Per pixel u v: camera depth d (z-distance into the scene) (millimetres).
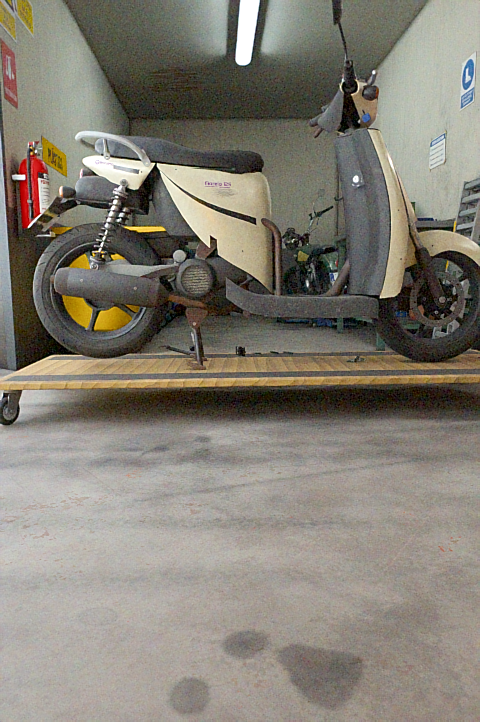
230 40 5048
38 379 1994
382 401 2297
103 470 1499
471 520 1170
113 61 5507
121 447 1703
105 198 2083
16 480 1430
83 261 3506
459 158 3833
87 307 3548
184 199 2049
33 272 3480
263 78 6016
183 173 2038
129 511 1232
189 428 1911
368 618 838
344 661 744
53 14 3995
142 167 2034
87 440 1780
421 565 990
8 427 1947
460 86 3801
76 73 4635
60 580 952
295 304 2100
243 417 2055
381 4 4408
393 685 700
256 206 2107
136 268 2141
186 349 4054
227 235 2092
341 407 2198
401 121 5016
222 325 6099
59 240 2168
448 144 4011
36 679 716
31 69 3497
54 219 2283
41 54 3704
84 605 878
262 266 2167
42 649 774
